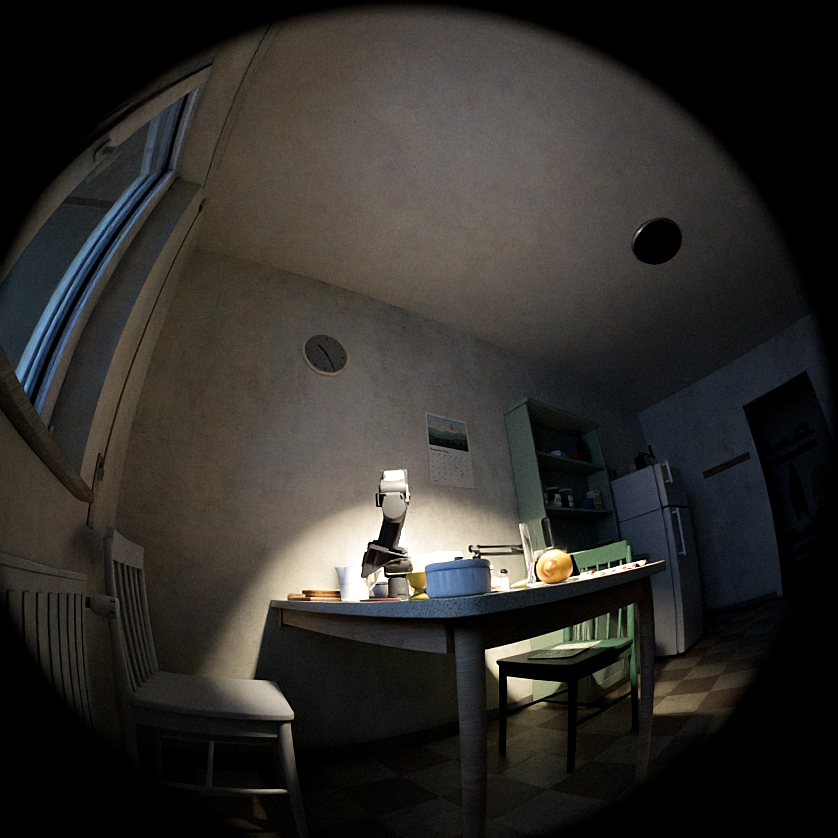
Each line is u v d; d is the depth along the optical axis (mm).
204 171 1158
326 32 815
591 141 1270
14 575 223
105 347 827
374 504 1790
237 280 1855
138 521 1204
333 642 1423
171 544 1246
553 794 713
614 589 772
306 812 701
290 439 1694
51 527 504
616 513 2576
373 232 1863
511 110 1184
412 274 2167
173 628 1117
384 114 1225
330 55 924
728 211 1418
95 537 855
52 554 501
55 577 350
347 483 1760
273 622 1336
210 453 1472
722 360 2937
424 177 1553
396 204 1701
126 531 1161
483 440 2345
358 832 608
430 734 1408
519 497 2266
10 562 216
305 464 1687
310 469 1691
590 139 1261
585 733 1147
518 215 1755
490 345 2794
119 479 1182
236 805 663
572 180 1507
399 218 1785
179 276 1579
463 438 2252
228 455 1512
